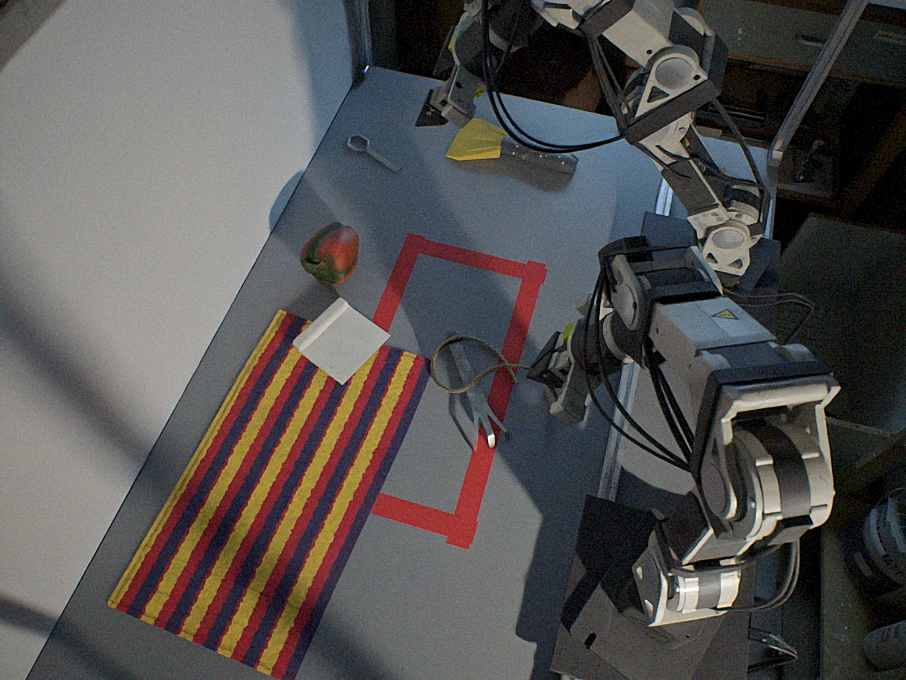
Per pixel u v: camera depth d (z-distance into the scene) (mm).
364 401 948
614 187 1150
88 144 656
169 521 863
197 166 845
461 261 1070
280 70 987
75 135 637
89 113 647
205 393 954
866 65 1553
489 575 837
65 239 659
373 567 841
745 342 546
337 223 1037
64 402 718
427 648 796
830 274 1955
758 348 540
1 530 677
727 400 489
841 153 2245
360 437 922
